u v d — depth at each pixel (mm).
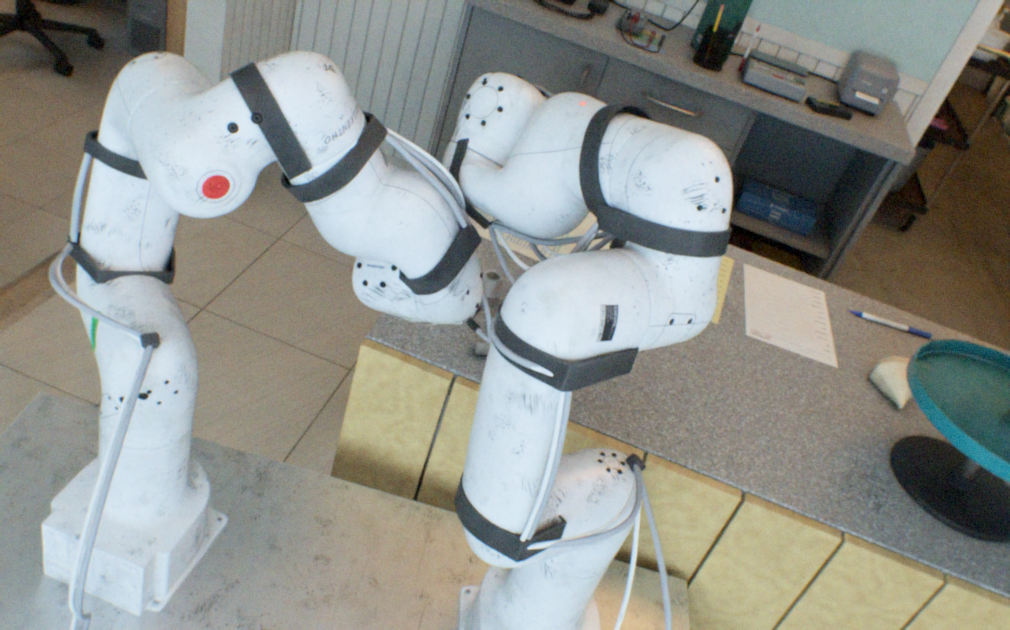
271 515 950
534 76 2525
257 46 2899
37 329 2205
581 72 2482
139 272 772
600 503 715
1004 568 997
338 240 738
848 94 2440
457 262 745
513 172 711
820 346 1285
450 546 981
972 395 1052
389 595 909
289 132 631
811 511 986
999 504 1075
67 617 799
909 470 1083
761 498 987
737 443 1049
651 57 2367
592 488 715
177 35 3380
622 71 2448
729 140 2465
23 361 2108
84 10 3795
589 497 711
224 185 627
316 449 2134
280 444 2116
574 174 676
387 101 3148
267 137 625
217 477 971
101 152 717
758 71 2363
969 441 941
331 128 647
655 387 1095
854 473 1064
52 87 3193
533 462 626
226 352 2322
